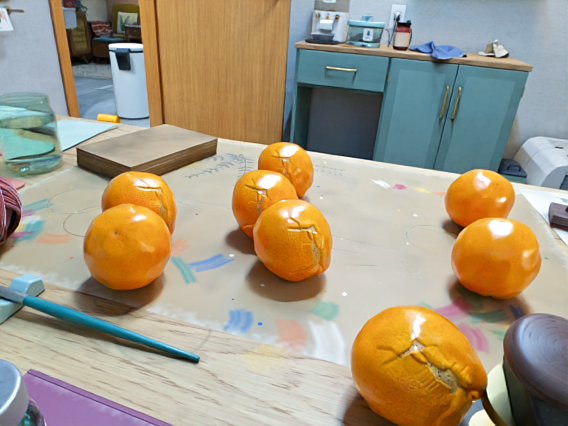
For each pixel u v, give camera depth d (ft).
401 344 0.655
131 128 2.309
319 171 1.873
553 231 1.482
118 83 10.882
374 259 1.238
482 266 0.998
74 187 1.562
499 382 0.674
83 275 1.079
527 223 1.523
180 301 1.011
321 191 1.671
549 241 1.407
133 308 0.980
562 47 6.700
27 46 5.206
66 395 0.703
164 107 8.874
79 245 1.206
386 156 6.894
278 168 1.443
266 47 7.561
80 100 13.050
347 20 6.958
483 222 1.053
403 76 6.262
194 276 1.107
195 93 8.368
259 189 1.187
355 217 1.481
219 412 0.745
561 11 6.487
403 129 6.617
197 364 0.841
